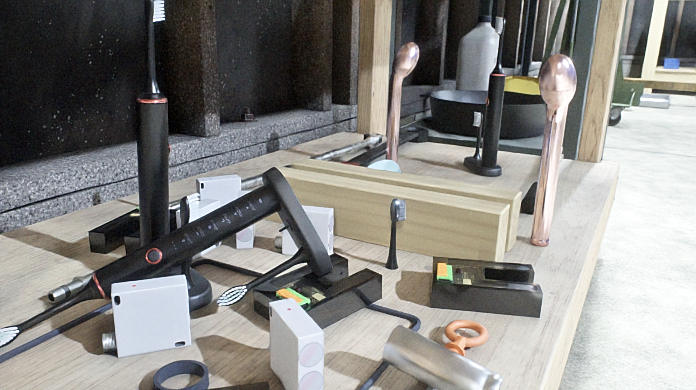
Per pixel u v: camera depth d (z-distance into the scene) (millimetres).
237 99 1185
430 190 664
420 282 555
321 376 368
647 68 4503
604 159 2139
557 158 626
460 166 1031
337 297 464
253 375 401
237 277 556
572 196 861
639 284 1077
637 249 1252
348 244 647
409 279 561
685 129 2875
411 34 1947
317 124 1319
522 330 471
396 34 1625
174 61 982
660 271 1138
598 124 1073
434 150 1162
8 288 520
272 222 713
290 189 478
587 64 1213
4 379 389
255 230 684
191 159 968
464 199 611
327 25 1287
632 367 808
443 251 609
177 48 971
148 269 449
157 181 504
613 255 1214
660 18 4378
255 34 1203
